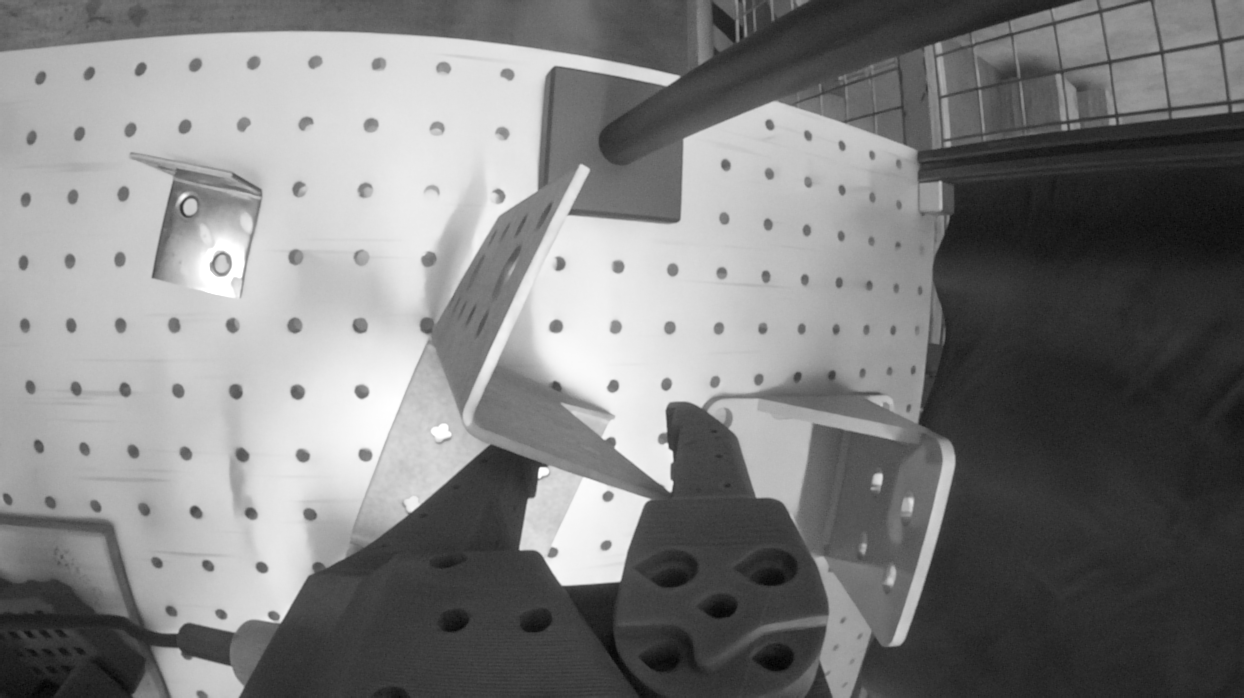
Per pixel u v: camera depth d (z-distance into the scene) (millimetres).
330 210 175
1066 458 216
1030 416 245
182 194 149
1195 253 150
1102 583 198
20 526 120
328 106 169
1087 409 213
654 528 57
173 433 158
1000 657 243
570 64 203
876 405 254
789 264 257
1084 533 211
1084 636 202
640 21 954
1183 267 155
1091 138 181
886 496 222
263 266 168
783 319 259
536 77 199
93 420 142
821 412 229
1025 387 254
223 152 155
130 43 130
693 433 104
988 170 242
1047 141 205
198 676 163
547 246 84
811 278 264
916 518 191
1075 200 221
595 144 200
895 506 211
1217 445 141
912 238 294
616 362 227
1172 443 163
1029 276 240
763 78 109
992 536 276
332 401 183
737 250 244
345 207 177
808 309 265
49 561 125
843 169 266
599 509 232
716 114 134
